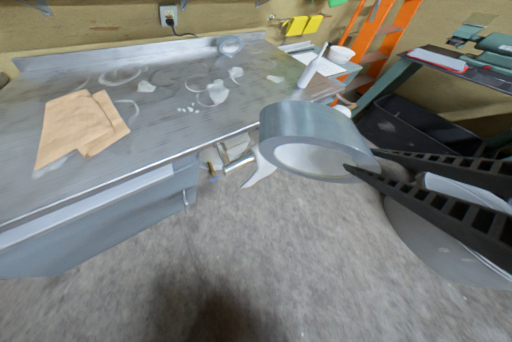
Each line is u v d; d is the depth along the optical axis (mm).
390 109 1128
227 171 296
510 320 521
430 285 572
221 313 501
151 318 487
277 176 852
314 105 179
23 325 465
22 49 518
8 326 463
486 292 566
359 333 486
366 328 494
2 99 404
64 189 253
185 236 640
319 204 757
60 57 526
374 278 578
